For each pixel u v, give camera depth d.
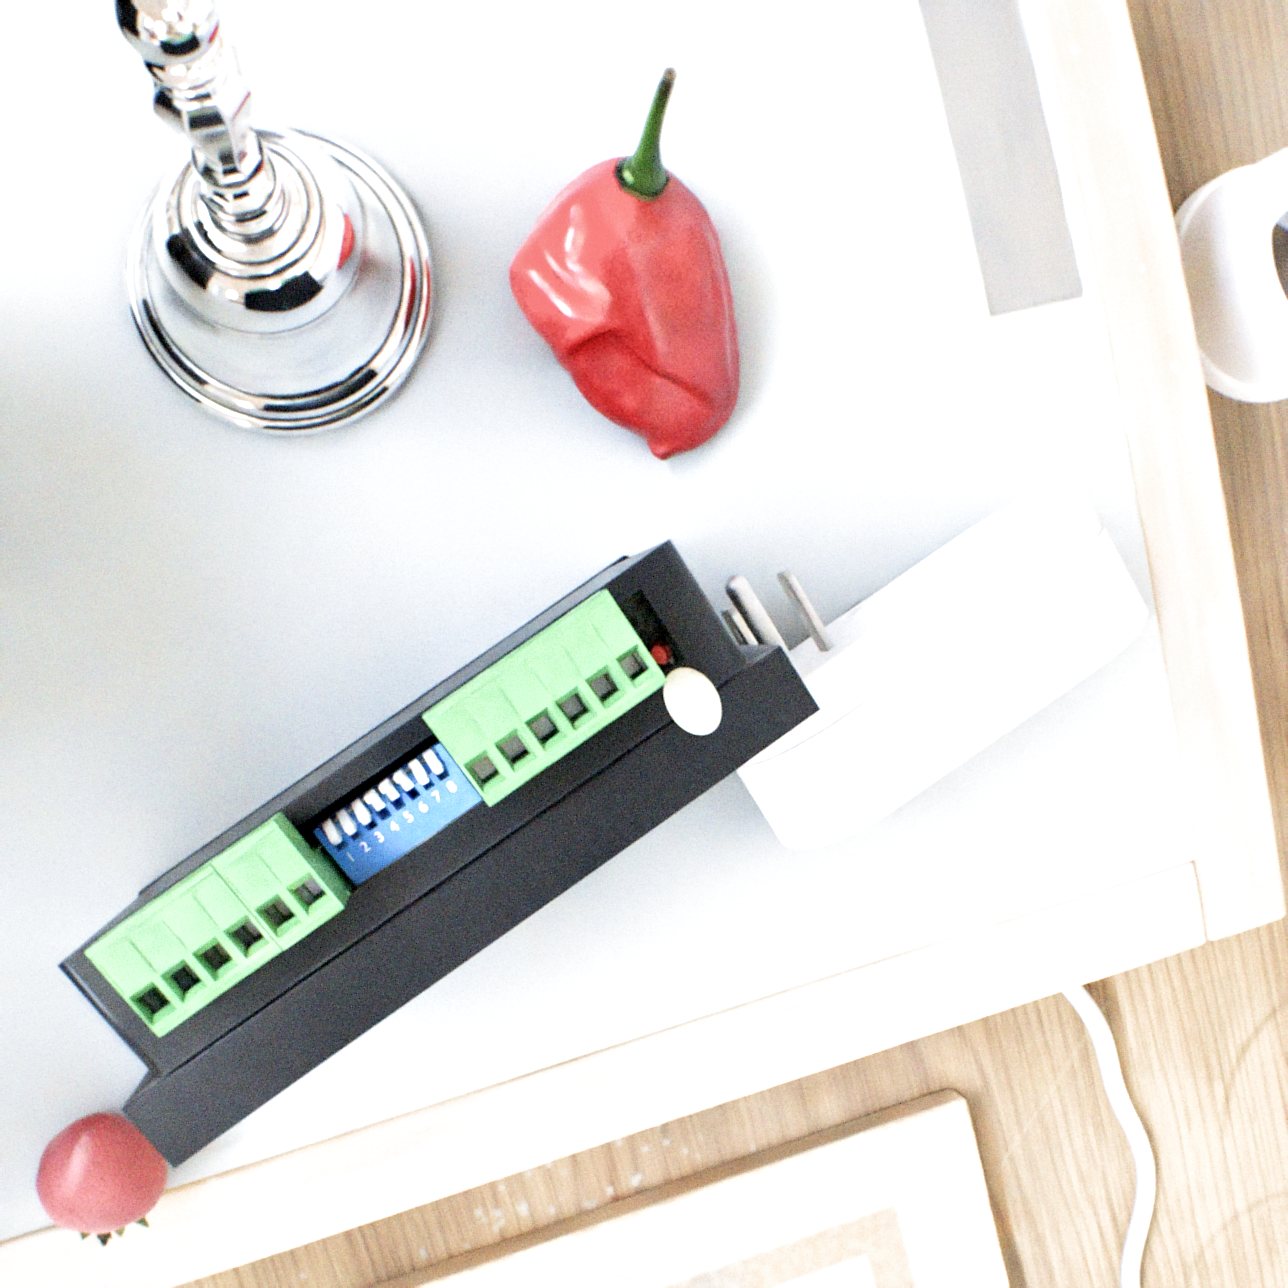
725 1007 0.275
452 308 0.235
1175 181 0.345
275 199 0.176
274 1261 0.351
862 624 0.238
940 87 0.246
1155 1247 0.414
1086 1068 0.395
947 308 0.255
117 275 0.222
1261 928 0.399
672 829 0.264
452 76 0.227
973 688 0.232
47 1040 0.245
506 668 0.166
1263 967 0.402
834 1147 0.368
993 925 0.285
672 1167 0.371
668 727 0.183
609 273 0.217
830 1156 0.368
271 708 0.242
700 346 0.228
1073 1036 0.392
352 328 0.214
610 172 0.216
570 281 0.218
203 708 0.240
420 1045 0.262
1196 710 0.285
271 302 0.192
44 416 0.224
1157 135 0.342
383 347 0.226
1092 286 0.261
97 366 0.224
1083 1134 0.399
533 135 0.232
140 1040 0.176
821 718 0.227
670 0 0.232
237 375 0.218
